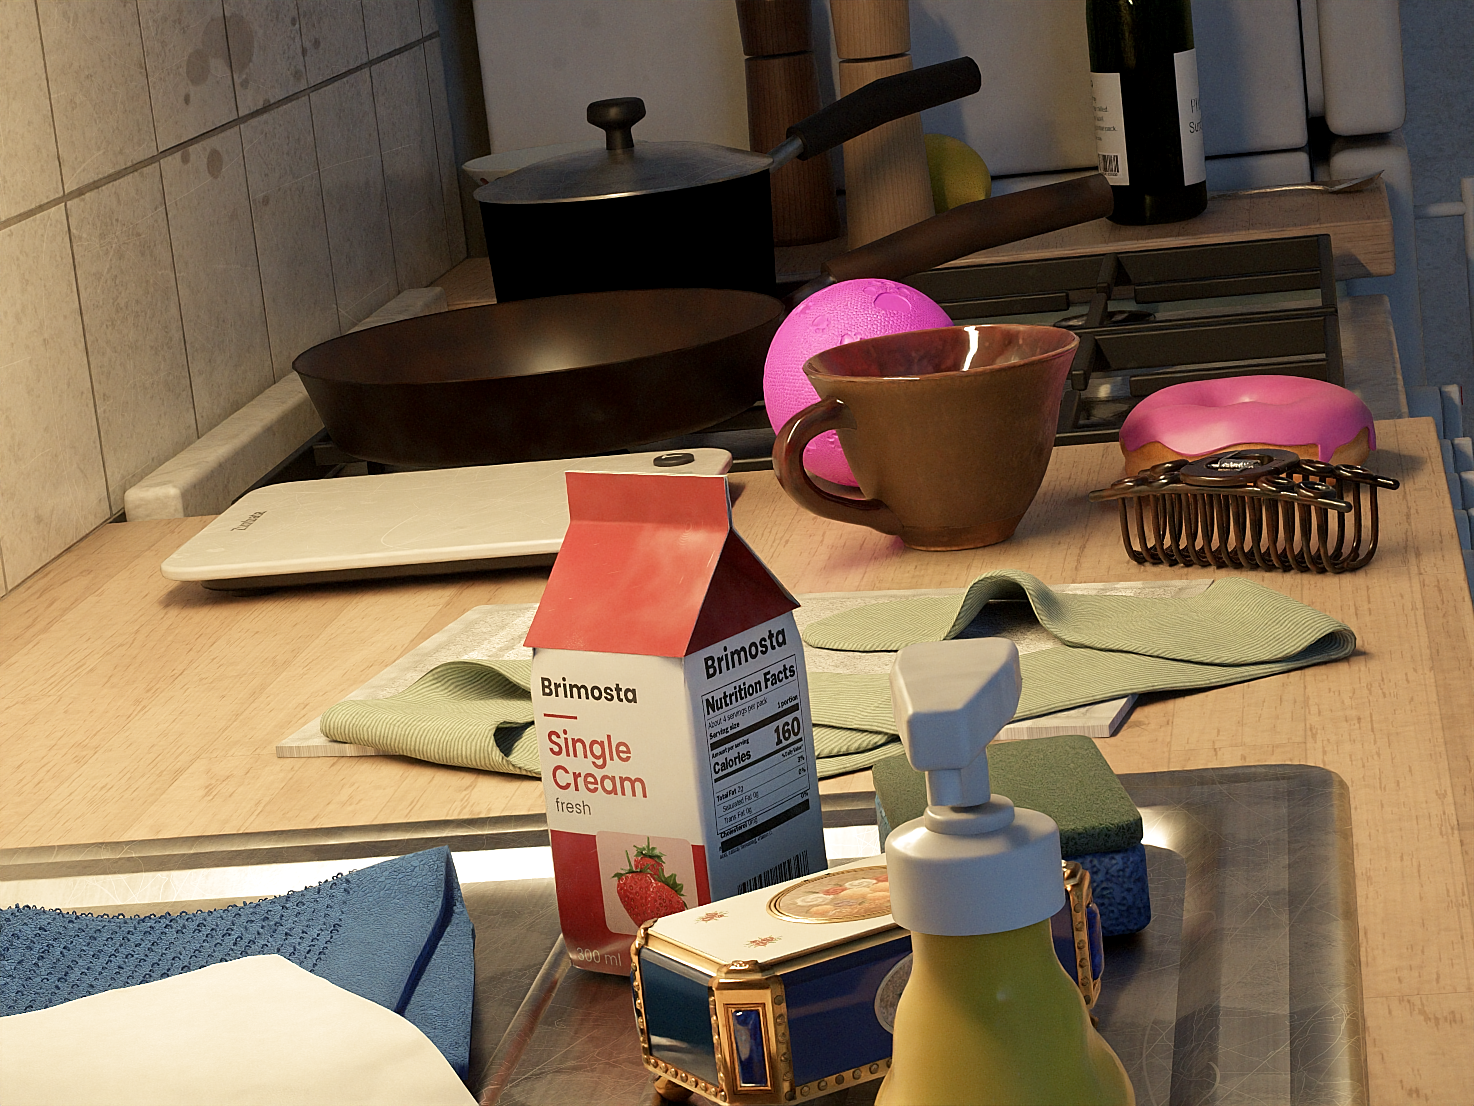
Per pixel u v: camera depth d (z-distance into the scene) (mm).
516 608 1460
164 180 1873
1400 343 2460
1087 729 1205
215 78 1974
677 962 910
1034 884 662
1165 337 1946
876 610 1376
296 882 1152
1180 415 1520
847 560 1497
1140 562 1435
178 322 1878
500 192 2088
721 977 893
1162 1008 965
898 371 1541
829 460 1602
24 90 1679
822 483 1652
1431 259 3006
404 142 2374
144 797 1263
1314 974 953
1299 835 1070
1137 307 2272
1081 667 1265
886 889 934
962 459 1463
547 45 2494
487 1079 961
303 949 1020
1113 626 1304
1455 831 1068
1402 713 1193
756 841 1022
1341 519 1406
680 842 1009
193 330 1901
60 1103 918
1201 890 1044
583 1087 956
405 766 1265
